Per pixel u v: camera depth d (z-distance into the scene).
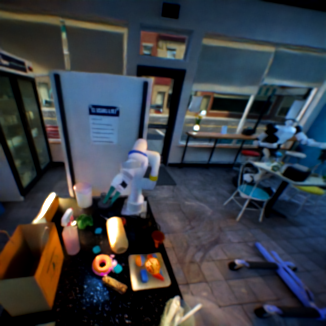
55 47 2.590
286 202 2.798
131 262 0.795
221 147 3.846
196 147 3.790
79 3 2.307
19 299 0.535
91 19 2.442
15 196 2.270
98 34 2.574
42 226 0.685
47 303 0.582
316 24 2.791
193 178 3.432
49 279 0.601
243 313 1.270
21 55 2.590
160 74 3.036
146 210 1.196
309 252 1.854
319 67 3.251
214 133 3.559
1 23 2.376
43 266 0.548
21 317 0.589
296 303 1.359
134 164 0.769
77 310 0.619
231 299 1.355
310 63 3.191
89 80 0.939
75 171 1.244
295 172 1.892
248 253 1.786
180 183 3.188
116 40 2.639
